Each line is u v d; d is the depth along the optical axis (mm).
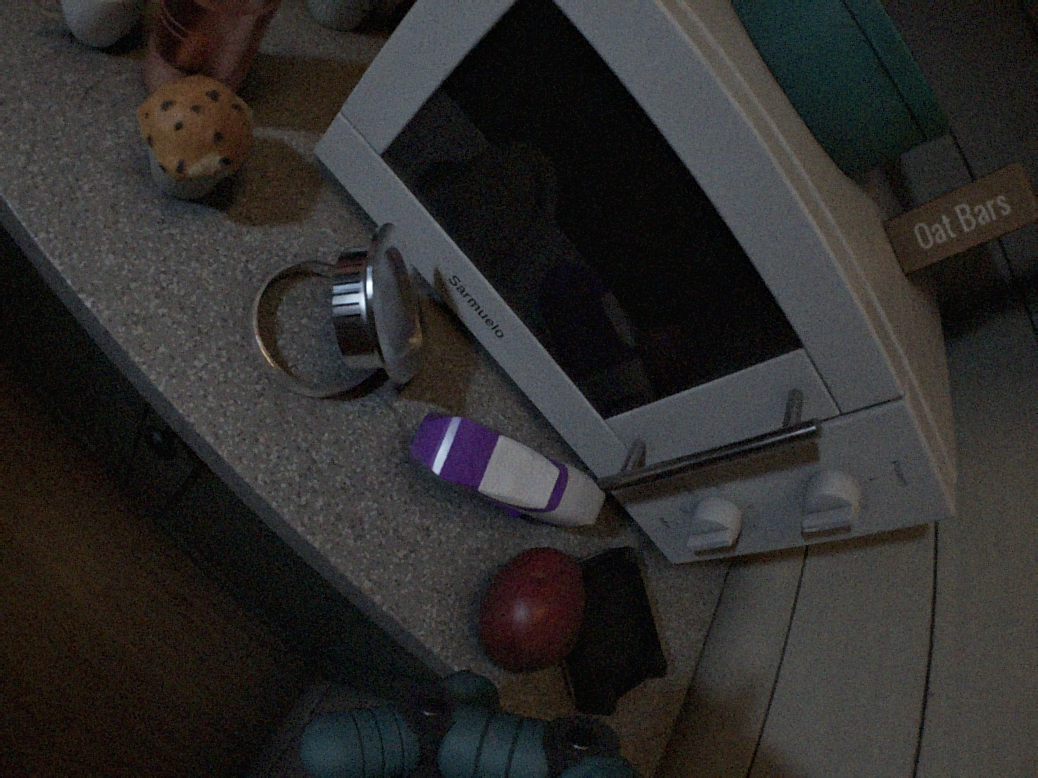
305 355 369
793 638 489
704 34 258
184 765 916
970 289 611
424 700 197
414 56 309
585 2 248
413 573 374
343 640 722
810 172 289
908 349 328
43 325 548
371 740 176
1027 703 285
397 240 351
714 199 286
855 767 351
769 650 499
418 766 183
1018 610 339
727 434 385
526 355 430
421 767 185
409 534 381
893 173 582
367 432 383
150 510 832
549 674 417
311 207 401
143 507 855
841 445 343
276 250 375
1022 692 293
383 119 349
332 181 418
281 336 362
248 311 351
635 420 420
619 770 166
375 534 366
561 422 460
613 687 423
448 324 451
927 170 557
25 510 873
